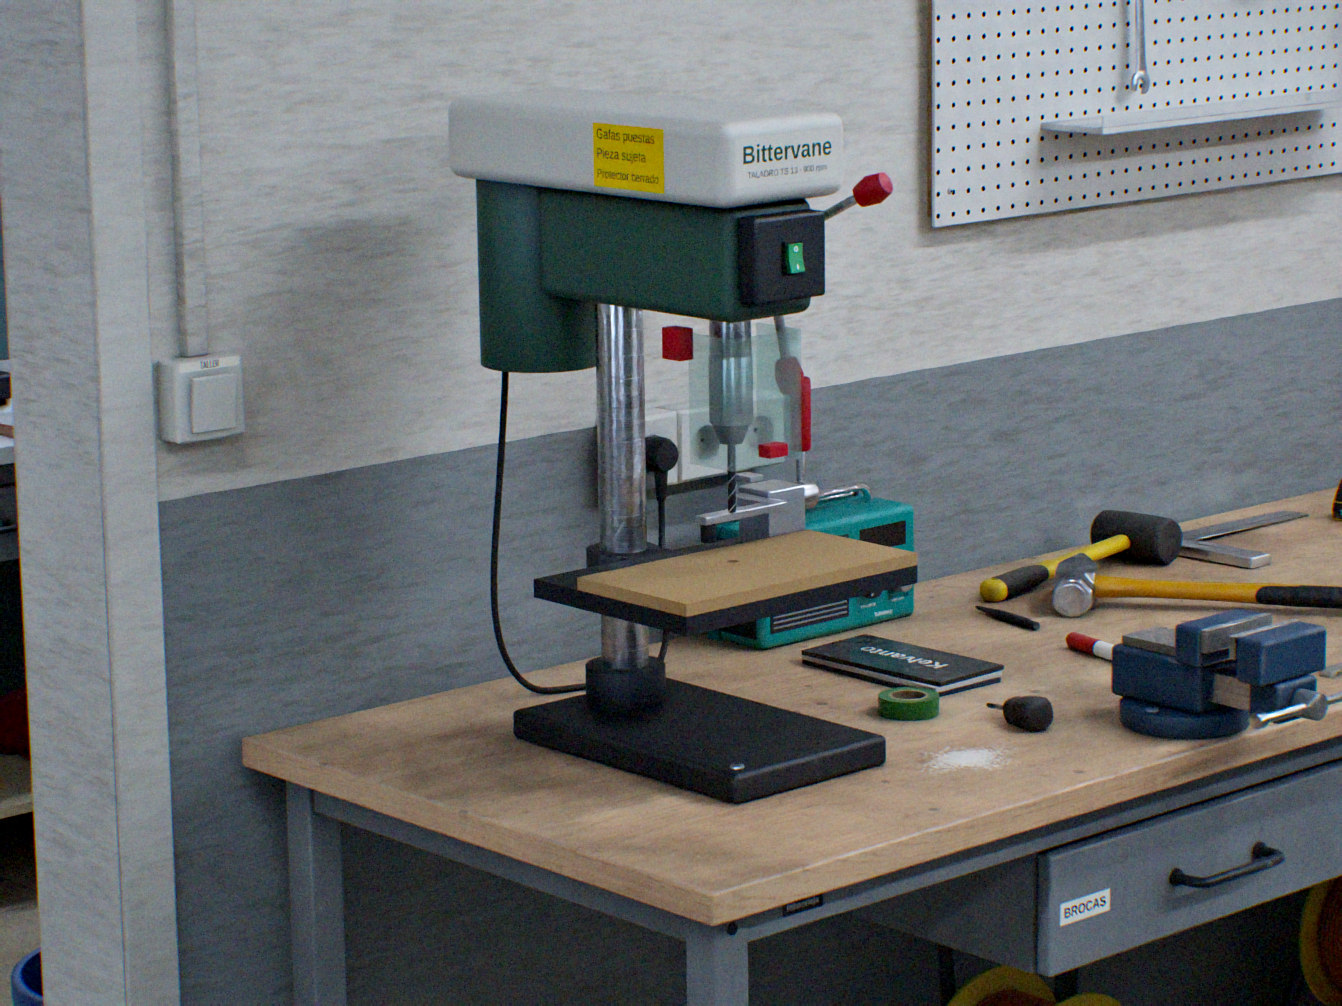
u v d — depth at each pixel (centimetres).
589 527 378.3
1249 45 437.9
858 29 394.9
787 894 303.9
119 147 330.6
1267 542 430.5
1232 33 435.4
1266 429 454.7
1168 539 417.9
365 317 354.0
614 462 341.4
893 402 407.2
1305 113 447.3
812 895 306.1
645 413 378.3
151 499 338.7
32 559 347.1
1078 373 428.3
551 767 336.8
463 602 367.9
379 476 358.0
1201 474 447.0
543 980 383.1
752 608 322.1
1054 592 393.2
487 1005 378.1
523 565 372.7
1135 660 348.5
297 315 348.3
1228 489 451.1
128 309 333.9
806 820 318.4
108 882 345.2
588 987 387.8
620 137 324.5
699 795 326.8
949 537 416.9
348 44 347.8
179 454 341.1
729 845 311.3
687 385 385.0
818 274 323.9
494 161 339.1
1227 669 343.7
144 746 342.3
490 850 326.5
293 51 343.4
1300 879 357.3
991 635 386.0
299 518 352.0
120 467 335.8
